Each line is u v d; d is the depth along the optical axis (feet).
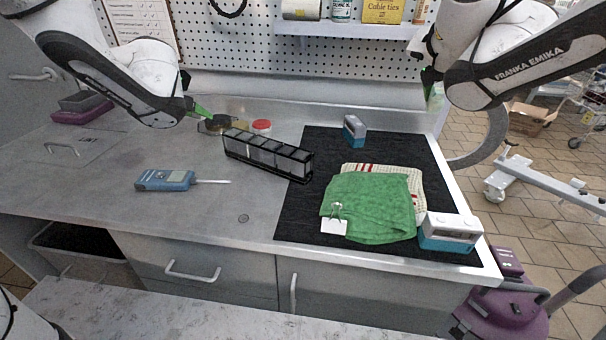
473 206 6.166
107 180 2.220
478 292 2.820
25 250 2.864
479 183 6.847
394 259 1.646
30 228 2.890
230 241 1.767
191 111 2.419
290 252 1.731
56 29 1.065
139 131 2.894
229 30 2.643
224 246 1.967
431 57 1.746
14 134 4.195
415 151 2.621
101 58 1.206
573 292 2.784
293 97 3.044
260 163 2.311
